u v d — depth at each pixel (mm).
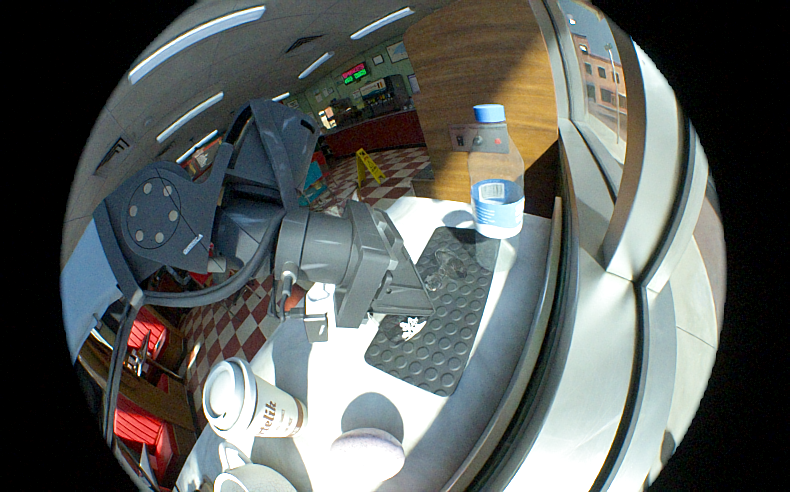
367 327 286
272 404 165
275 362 289
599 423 58
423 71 440
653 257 69
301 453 178
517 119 413
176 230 65
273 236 120
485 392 182
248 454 178
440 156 682
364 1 826
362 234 139
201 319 2316
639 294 87
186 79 595
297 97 4594
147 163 1236
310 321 184
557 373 102
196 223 74
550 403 87
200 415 1142
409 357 234
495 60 302
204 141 2757
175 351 1684
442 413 182
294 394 242
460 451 147
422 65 423
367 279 132
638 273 91
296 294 1875
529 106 359
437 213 416
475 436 153
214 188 78
